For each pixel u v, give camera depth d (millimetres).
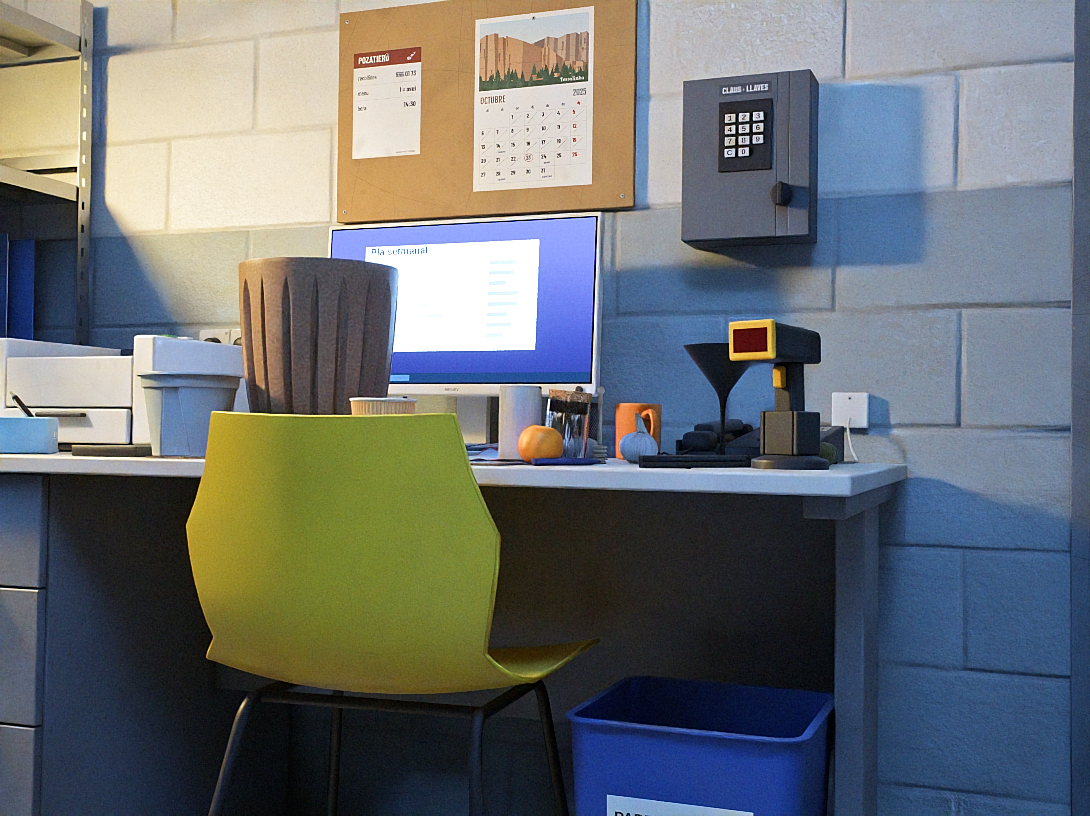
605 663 1952
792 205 2071
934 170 2079
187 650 2138
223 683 2204
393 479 1464
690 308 2222
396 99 2425
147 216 2651
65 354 2319
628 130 2254
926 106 2086
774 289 2169
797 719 1764
